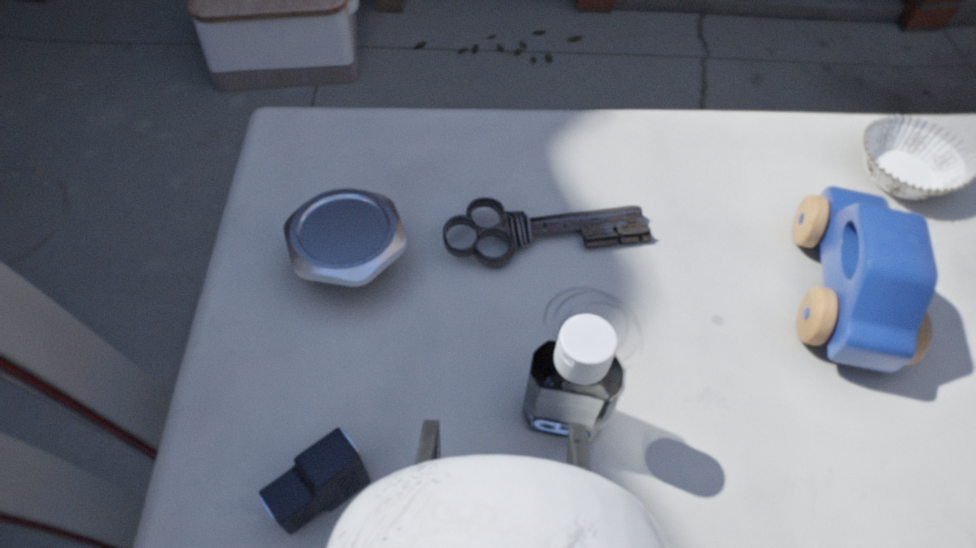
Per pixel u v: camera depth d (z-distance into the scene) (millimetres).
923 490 315
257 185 420
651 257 395
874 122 443
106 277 1214
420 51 1640
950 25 1765
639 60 1643
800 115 477
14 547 937
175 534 294
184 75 1562
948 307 379
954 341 365
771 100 1570
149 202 1324
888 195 431
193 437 321
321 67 1512
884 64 1673
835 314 337
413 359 349
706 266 392
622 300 376
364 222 362
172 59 1597
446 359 350
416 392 338
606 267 389
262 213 406
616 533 118
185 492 305
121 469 1004
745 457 323
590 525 117
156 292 1198
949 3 1696
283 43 1452
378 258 346
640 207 406
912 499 312
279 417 328
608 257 394
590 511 120
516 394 339
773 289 383
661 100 1555
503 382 343
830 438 329
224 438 321
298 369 344
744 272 390
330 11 1400
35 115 1467
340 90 1544
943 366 356
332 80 1544
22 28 1650
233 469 312
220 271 379
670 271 389
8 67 1562
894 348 323
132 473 1001
